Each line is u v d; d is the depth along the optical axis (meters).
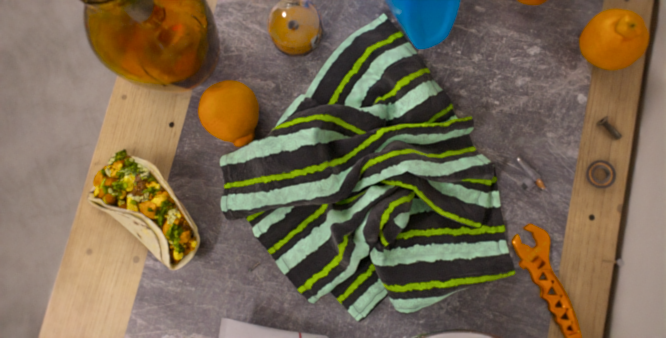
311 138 0.548
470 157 0.586
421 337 0.492
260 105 0.627
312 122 0.557
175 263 0.580
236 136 0.581
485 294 0.582
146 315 0.596
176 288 0.599
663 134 0.568
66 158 1.564
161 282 0.600
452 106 0.616
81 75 1.602
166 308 0.596
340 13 0.640
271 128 0.622
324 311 0.587
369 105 0.616
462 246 0.582
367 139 0.574
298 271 0.584
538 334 0.573
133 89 0.639
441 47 0.628
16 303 1.505
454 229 0.584
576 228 0.589
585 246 0.585
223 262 0.601
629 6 0.625
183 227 0.575
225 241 0.604
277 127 0.559
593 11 0.626
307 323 0.586
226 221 0.608
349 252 0.551
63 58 1.614
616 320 0.580
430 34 0.570
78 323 0.599
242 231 0.605
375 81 0.617
